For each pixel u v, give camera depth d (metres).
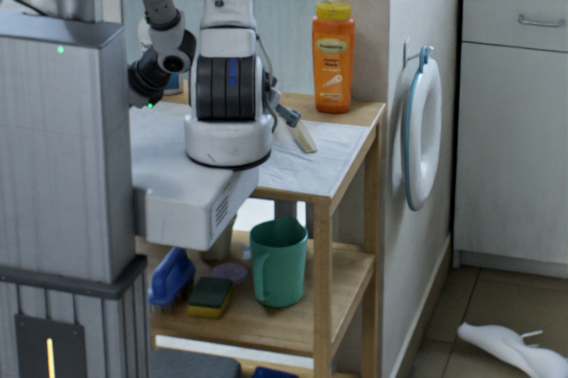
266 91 2.375
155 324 2.943
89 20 2.243
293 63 4.270
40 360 2.318
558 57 3.792
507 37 3.803
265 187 2.764
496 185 3.958
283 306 3.003
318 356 2.868
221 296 2.977
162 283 2.949
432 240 3.825
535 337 3.802
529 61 3.813
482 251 4.037
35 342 2.308
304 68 4.268
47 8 2.437
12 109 2.188
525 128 3.881
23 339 2.312
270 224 3.040
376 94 3.129
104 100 2.150
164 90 3.102
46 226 2.247
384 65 3.101
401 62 3.218
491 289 4.000
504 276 4.059
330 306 2.840
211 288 3.002
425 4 3.408
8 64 2.163
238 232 3.266
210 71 2.327
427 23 3.455
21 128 2.196
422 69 3.223
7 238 2.273
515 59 3.820
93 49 2.119
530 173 3.924
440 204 3.884
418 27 3.357
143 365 2.371
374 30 3.078
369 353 3.290
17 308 2.297
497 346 3.680
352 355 3.372
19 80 2.168
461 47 3.944
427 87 3.235
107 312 2.256
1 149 2.218
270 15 4.232
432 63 3.300
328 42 2.983
